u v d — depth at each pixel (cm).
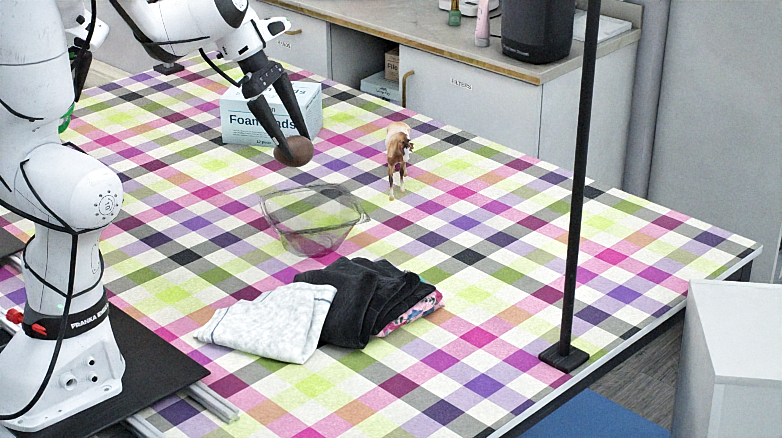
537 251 213.1
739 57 274.3
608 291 200.4
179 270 207.4
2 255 207.3
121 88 287.6
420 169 244.8
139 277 205.3
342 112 273.1
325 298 185.4
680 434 195.9
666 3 280.9
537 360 181.9
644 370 300.4
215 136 260.8
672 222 223.0
